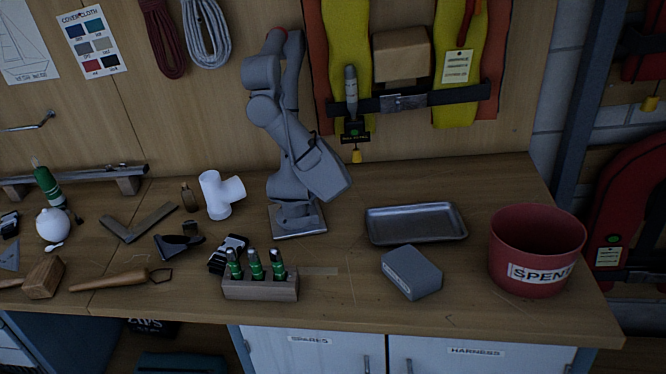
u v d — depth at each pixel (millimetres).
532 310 837
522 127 1127
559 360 848
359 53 1003
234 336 1124
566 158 1120
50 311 1232
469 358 913
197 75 1272
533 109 1092
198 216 1335
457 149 1210
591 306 813
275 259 957
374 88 1162
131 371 1821
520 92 1075
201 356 1686
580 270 872
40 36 1325
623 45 941
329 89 1102
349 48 1001
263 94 908
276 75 881
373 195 1196
